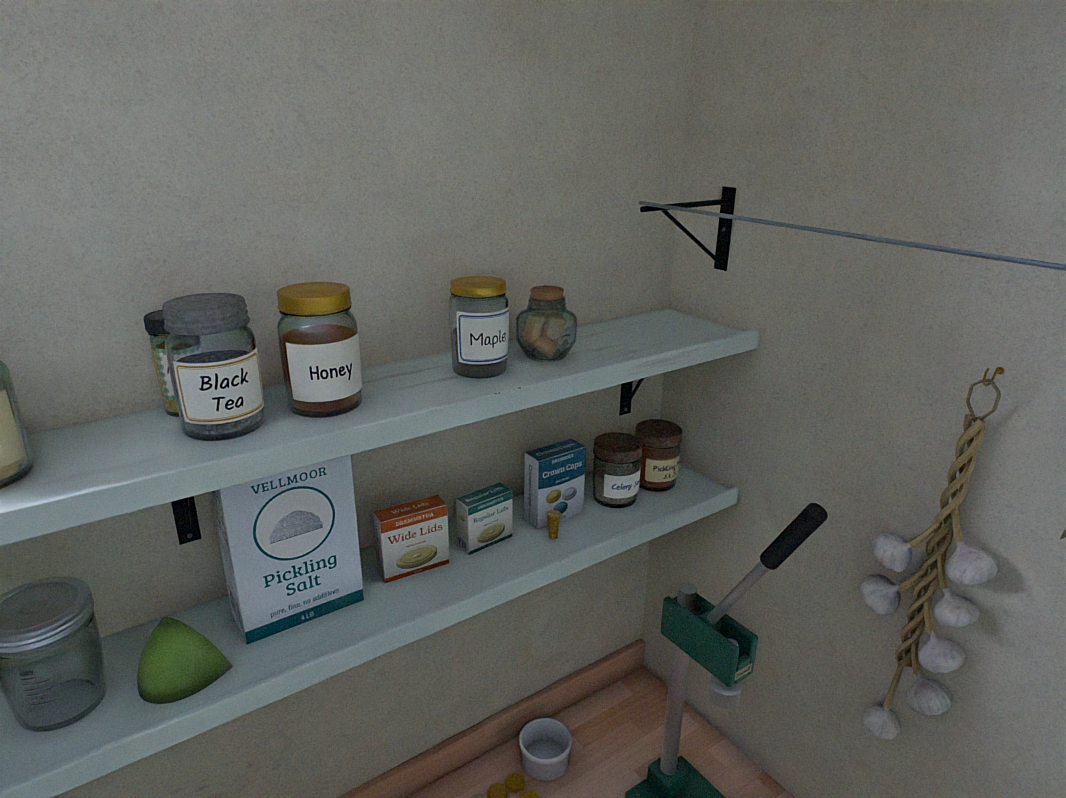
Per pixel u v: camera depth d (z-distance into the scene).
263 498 0.761
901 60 0.806
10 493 0.602
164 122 0.697
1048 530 0.782
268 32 0.723
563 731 1.241
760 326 1.039
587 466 1.192
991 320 0.785
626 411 1.198
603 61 0.960
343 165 0.807
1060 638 0.795
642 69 1.001
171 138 0.704
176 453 0.672
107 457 0.664
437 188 0.881
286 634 0.823
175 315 0.652
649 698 1.366
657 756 1.245
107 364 0.735
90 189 0.680
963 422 0.809
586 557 0.970
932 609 0.912
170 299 0.749
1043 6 0.692
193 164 0.722
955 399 0.834
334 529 0.823
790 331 0.999
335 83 0.775
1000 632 0.848
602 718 1.320
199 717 0.709
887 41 0.814
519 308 1.009
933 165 0.801
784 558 0.868
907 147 0.820
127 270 0.718
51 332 0.698
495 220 0.942
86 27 0.641
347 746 1.083
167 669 0.724
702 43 1.021
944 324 0.826
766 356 1.041
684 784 1.160
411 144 0.844
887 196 0.850
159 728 0.689
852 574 0.998
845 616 1.023
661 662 1.402
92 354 0.724
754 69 0.961
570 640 1.312
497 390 0.828
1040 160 0.718
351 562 0.851
